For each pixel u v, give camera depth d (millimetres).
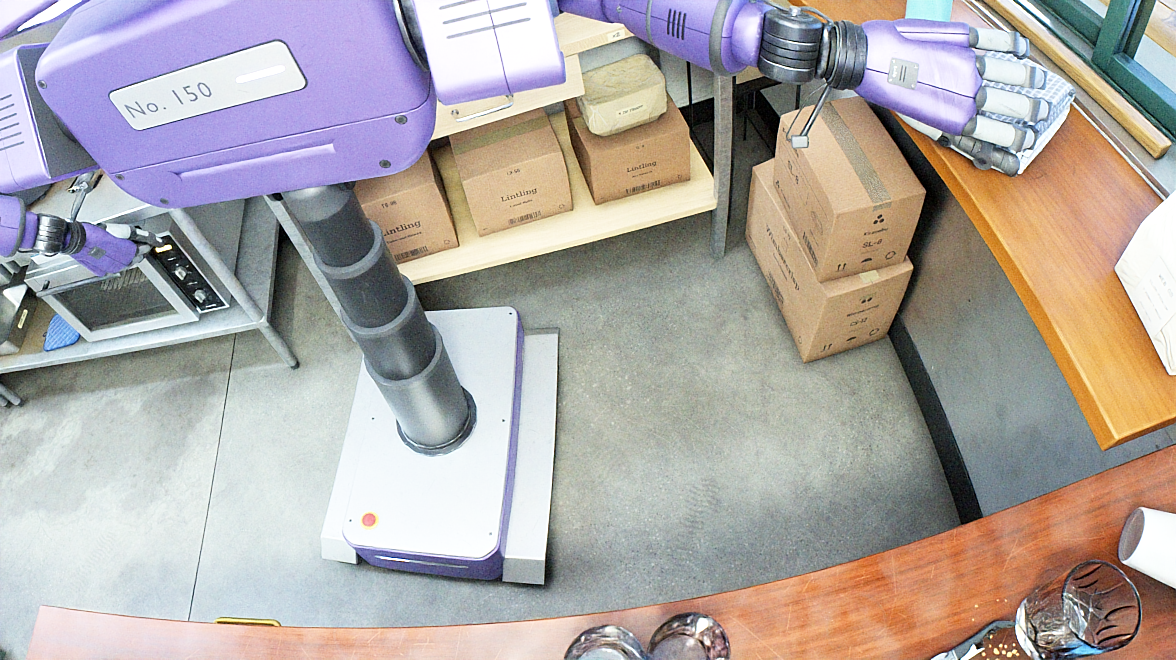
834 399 1053
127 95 830
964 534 309
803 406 1102
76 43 807
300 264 2475
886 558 362
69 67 829
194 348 2486
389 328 1123
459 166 1684
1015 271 372
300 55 690
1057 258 326
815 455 1017
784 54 580
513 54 546
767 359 1231
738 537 1039
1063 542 219
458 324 1593
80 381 2720
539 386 1448
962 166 473
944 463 761
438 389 1252
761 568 962
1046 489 431
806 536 930
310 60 690
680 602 490
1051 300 317
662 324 1485
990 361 616
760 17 605
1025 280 354
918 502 775
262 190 891
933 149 520
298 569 1651
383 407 1561
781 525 986
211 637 772
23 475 2508
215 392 2276
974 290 664
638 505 1241
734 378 1266
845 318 1015
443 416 1310
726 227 1403
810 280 1069
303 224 1024
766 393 1186
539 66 536
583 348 1595
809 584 408
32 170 957
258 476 1939
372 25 627
